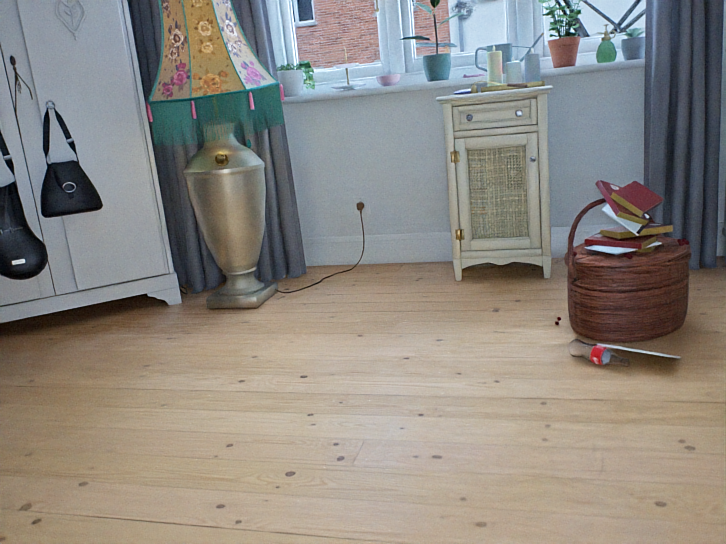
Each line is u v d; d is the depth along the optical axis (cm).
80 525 129.3
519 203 261.8
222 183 250.2
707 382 162.9
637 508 117.6
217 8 237.8
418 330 220.6
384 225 316.0
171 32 238.4
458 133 259.8
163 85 240.4
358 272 306.6
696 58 241.1
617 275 187.6
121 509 133.4
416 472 136.1
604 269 187.8
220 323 250.0
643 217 198.0
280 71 305.3
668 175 265.2
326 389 181.1
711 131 248.5
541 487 126.7
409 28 315.7
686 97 246.4
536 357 188.6
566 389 166.7
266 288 274.7
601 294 190.4
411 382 180.1
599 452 136.7
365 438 152.2
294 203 307.1
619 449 137.1
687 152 252.1
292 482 137.0
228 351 218.7
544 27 301.8
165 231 277.3
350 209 318.2
